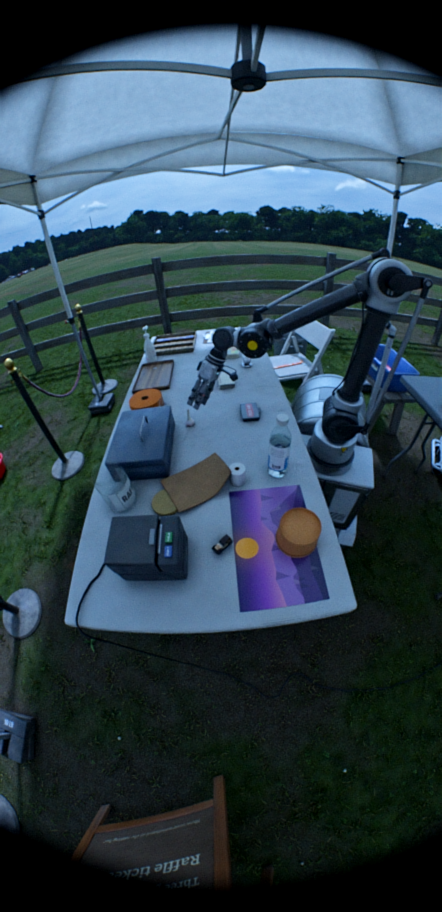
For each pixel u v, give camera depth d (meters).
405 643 0.980
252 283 3.004
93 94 0.500
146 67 0.209
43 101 0.438
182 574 0.589
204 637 1.113
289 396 2.424
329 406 0.879
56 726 0.737
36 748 0.636
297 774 0.634
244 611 0.563
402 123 0.660
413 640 0.981
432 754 0.570
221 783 0.592
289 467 0.863
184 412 1.094
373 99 0.568
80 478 1.849
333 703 0.845
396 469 1.761
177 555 0.552
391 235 1.421
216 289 3.036
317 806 0.512
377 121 0.714
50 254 1.358
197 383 0.884
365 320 0.631
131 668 0.993
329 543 0.671
